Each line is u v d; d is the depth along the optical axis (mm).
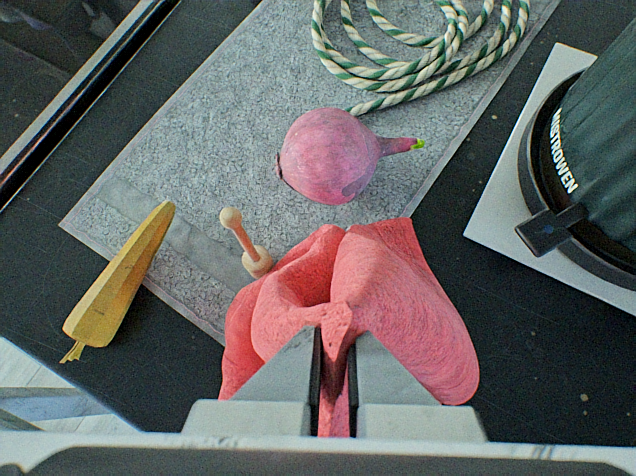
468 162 373
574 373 314
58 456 50
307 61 411
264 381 102
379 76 392
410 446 69
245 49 419
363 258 192
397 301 152
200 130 392
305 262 285
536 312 329
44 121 388
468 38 410
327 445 69
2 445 70
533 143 344
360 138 309
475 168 371
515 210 350
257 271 320
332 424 124
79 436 71
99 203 373
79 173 388
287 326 146
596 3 421
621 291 325
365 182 323
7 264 363
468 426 84
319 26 406
